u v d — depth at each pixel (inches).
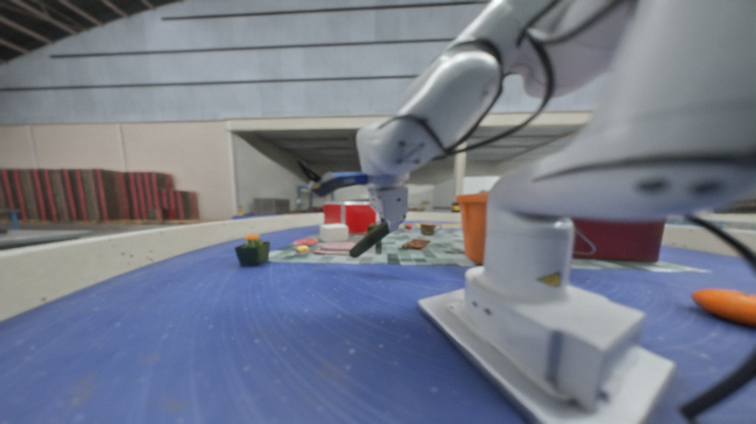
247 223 33.91
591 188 3.70
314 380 5.99
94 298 11.08
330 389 5.70
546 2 5.87
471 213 17.67
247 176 273.42
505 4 6.05
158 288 12.43
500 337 6.73
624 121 3.18
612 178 3.38
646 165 3.05
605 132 3.40
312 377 6.10
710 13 2.60
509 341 6.42
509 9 6.01
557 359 5.36
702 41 2.64
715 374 6.29
